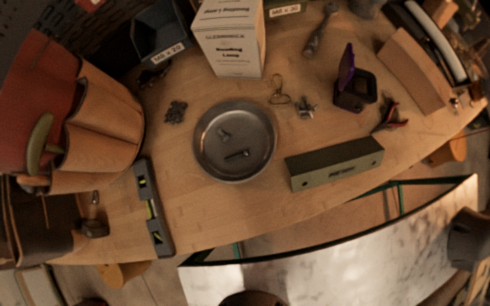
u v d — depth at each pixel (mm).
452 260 272
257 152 331
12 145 92
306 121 334
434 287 285
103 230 367
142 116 358
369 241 388
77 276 1548
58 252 265
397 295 333
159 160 378
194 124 372
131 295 1365
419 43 250
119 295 1392
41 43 94
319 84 336
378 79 312
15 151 100
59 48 136
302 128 334
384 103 306
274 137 299
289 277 417
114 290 1409
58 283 1672
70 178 205
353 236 425
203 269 458
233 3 212
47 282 1518
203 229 346
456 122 248
